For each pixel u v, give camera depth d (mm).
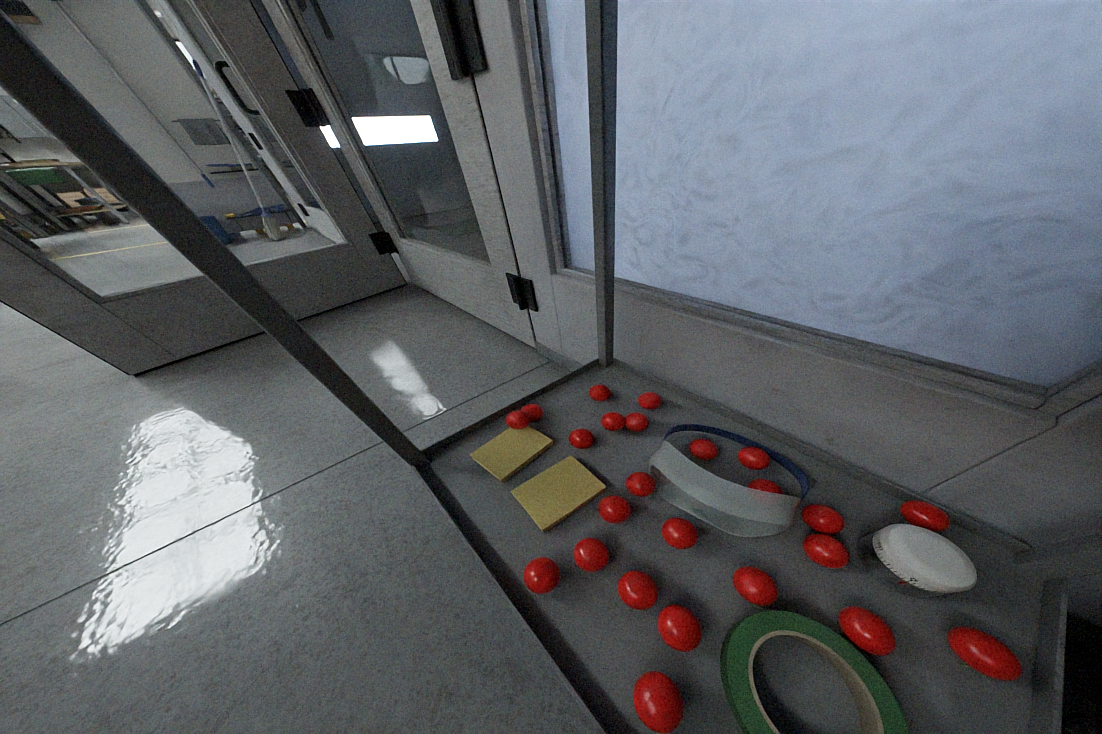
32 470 713
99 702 390
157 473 682
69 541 567
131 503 624
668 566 337
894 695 251
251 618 452
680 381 598
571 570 340
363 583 480
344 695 381
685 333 519
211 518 586
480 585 468
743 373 485
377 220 3147
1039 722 231
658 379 571
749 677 250
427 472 456
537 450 459
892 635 262
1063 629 264
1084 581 336
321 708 373
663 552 348
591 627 299
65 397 946
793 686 259
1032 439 299
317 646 421
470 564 492
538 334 907
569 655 284
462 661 399
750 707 237
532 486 411
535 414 503
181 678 403
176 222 199
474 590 463
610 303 529
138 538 563
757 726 229
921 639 277
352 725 360
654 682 245
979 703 245
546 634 297
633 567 338
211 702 383
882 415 379
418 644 416
